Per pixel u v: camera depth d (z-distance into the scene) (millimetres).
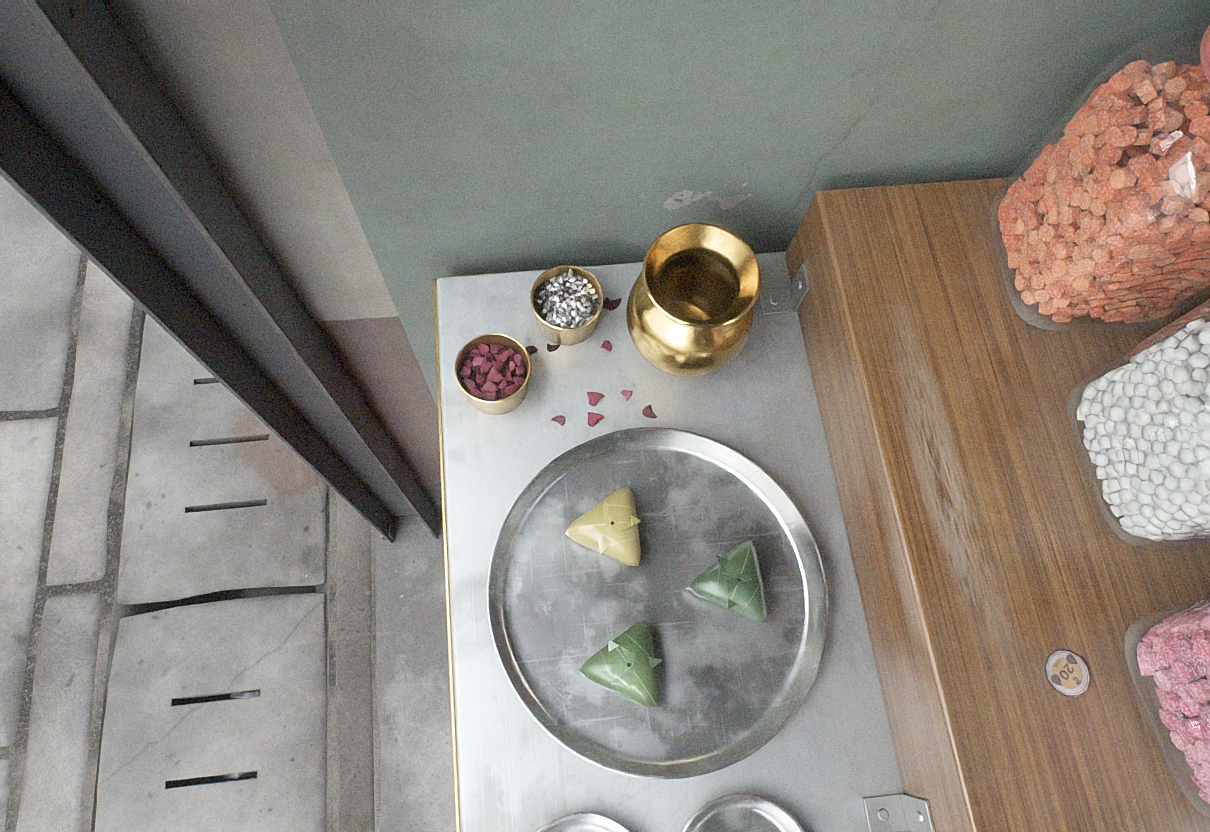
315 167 535
